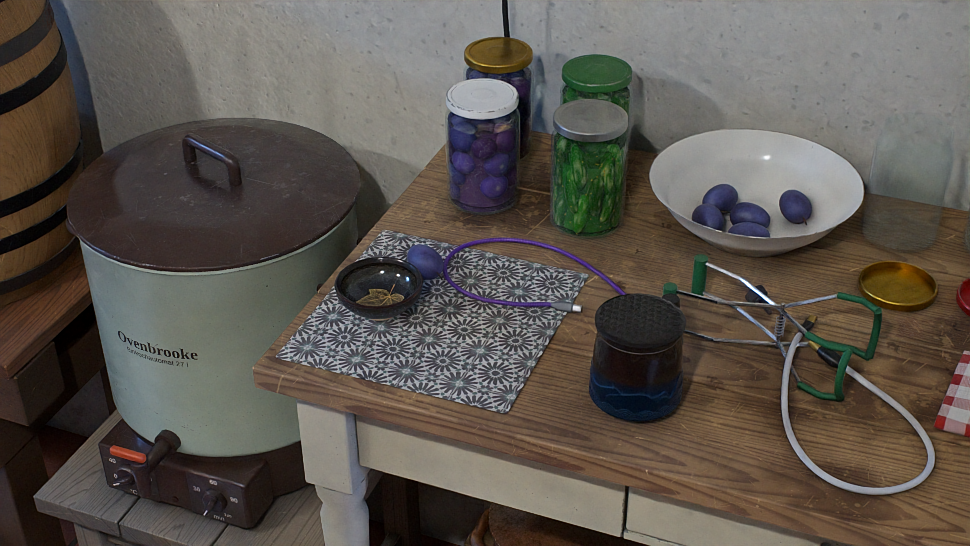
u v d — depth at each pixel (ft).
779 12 5.421
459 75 6.147
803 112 5.612
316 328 4.859
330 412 4.806
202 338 5.485
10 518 6.747
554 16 5.808
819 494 4.155
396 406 4.525
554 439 4.371
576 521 4.724
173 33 6.638
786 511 4.130
